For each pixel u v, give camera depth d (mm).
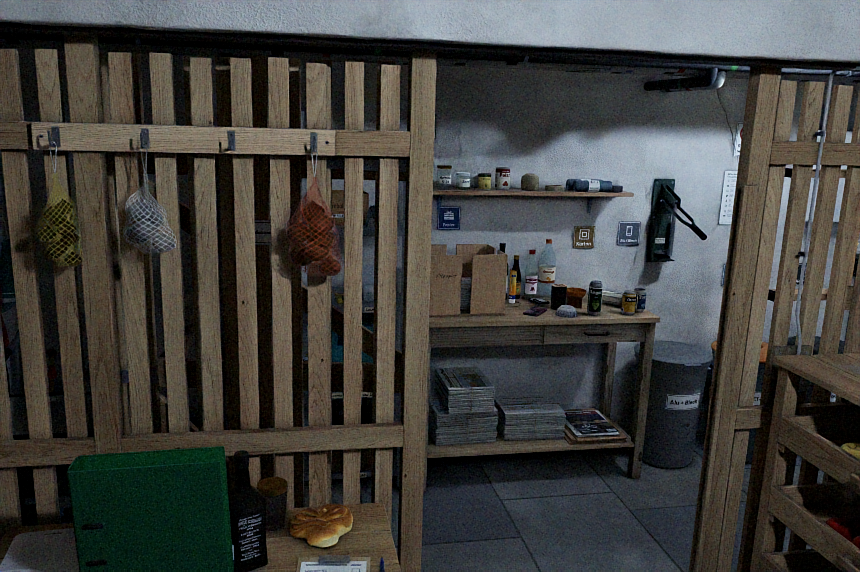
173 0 1476
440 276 3461
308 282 1832
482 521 3387
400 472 1997
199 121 1702
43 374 1767
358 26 1550
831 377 1812
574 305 3768
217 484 1454
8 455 1769
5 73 1608
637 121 3906
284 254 1806
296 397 2001
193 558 1483
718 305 4241
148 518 1451
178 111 3490
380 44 1617
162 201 1727
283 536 1785
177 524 1462
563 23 1632
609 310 3727
